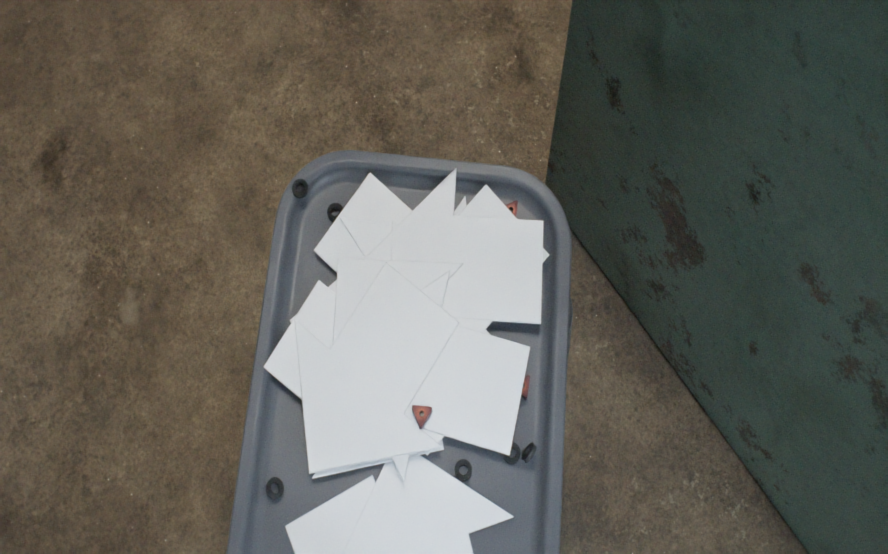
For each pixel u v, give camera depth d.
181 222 1.150
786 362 0.862
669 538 1.028
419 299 0.735
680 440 1.063
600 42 0.868
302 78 1.215
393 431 0.704
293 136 1.188
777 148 0.723
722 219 0.838
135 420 1.071
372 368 0.718
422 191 0.778
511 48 1.230
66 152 1.182
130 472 1.051
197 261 1.134
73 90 1.211
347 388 0.714
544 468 0.700
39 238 1.144
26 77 1.218
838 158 0.668
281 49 1.230
